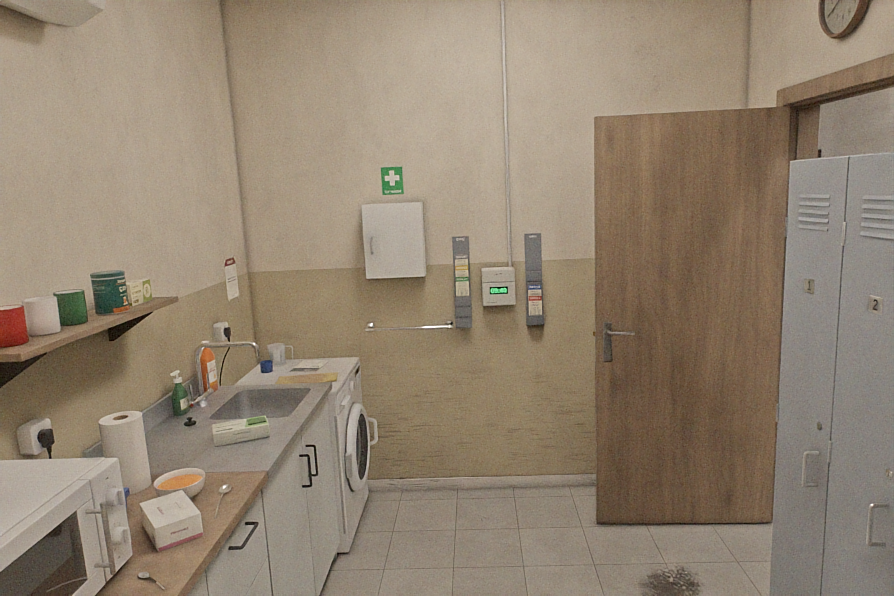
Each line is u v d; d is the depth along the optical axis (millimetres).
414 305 3521
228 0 3265
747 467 3126
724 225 2925
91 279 1938
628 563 2903
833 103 4970
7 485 1347
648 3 3202
